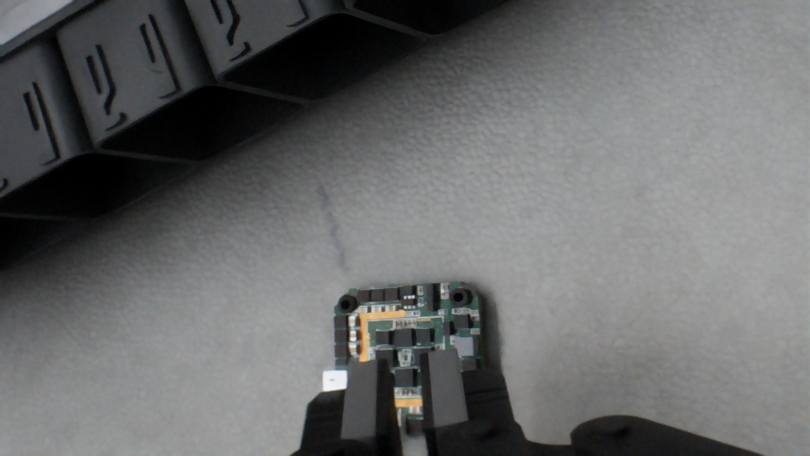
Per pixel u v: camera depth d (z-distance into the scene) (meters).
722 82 0.241
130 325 0.285
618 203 0.244
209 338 0.275
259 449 0.264
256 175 0.281
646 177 0.243
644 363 0.235
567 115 0.253
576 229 0.246
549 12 0.260
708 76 0.243
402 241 0.261
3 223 0.296
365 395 0.206
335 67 0.268
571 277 0.244
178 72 0.242
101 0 0.254
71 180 0.285
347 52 0.268
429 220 0.260
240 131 0.274
